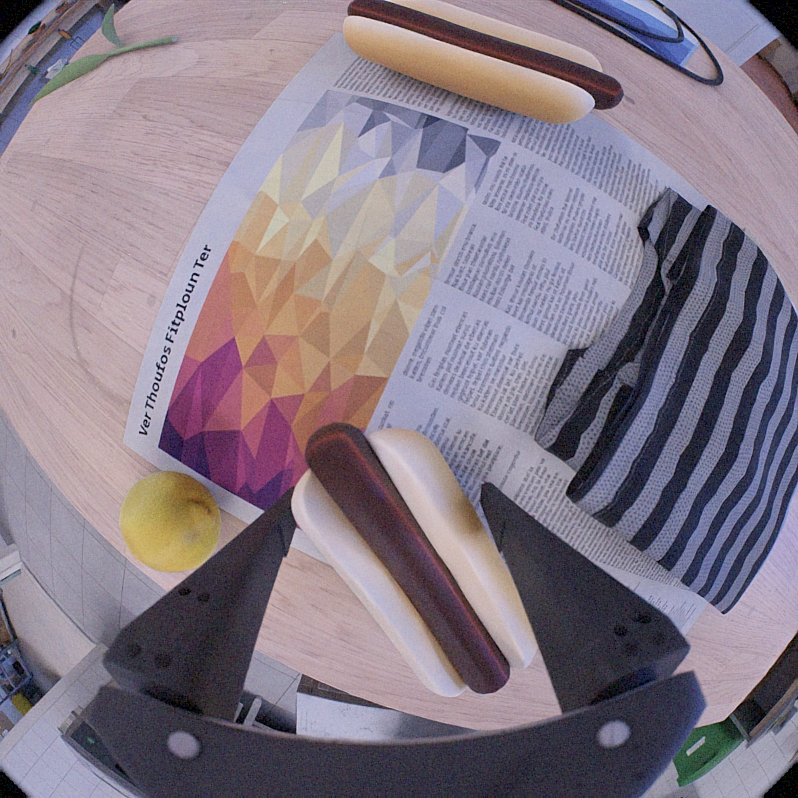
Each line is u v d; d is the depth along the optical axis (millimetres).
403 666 184
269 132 154
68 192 161
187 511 137
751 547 126
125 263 166
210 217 161
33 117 149
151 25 136
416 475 122
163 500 133
